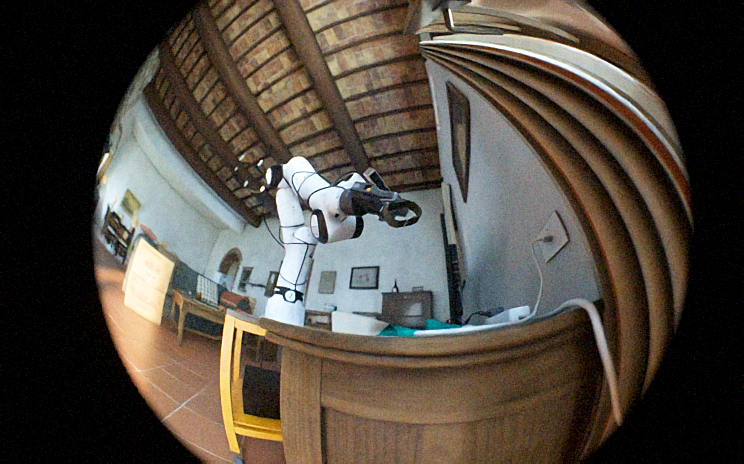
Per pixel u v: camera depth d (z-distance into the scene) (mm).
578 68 73
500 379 104
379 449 88
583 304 86
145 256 545
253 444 171
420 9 183
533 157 374
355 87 2481
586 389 57
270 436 180
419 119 3002
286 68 1977
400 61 2083
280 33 1353
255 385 312
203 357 677
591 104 79
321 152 3621
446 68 569
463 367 121
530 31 289
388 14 1361
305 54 1633
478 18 292
